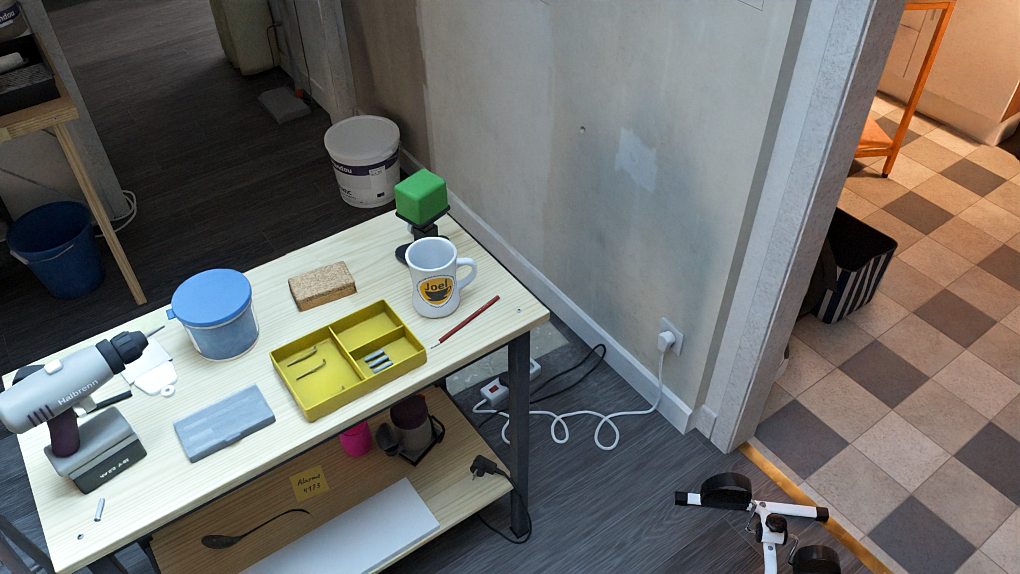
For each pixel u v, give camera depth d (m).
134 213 2.858
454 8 2.223
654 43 1.594
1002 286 2.540
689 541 1.888
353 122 2.863
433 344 1.307
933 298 2.502
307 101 3.419
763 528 1.697
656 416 2.170
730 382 1.919
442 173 2.792
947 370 2.276
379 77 2.911
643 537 1.899
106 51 3.898
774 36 1.333
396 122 2.956
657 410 2.185
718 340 1.884
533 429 2.143
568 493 1.993
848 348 2.347
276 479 1.756
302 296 1.354
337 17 2.953
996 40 2.903
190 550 1.627
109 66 3.774
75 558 1.023
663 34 1.561
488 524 1.923
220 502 1.713
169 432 1.178
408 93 2.748
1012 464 2.029
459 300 1.366
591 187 2.019
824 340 2.373
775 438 2.109
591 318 2.314
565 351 2.353
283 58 3.630
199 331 1.222
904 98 3.401
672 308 1.940
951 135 3.226
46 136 2.557
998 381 2.241
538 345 2.370
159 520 1.073
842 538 1.882
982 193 2.923
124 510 1.078
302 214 2.866
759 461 2.052
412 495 1.704
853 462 2.047
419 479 1.754
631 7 1.605
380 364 1.272
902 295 2.514
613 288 2.137
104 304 2.525
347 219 2.840
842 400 2.201
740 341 1.822
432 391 1.942
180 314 1.215
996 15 2.863
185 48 3.898
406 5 2.471
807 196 1.465
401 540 1.624
